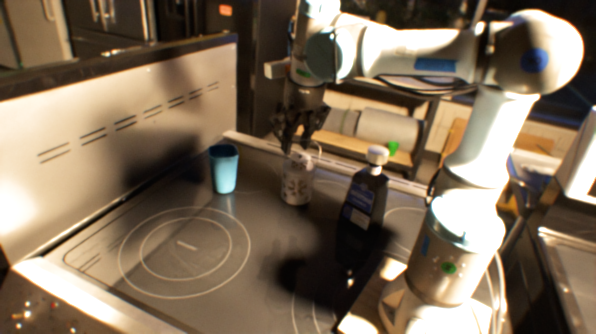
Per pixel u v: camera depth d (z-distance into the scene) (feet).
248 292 1.787
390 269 1.968
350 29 1.328
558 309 1.934
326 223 2.346
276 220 2.320
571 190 2.242
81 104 1.998
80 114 2.010
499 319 1.602
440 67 1.203
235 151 2.494
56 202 2.026
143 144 2.573
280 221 2.315
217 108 3.382
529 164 3.992
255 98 8.681
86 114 2.047
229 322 1.625
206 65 3.013
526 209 3.058
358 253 2.122
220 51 3.149
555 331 1.897
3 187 1.716
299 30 1.740
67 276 1.720
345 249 2.142
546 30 0.992
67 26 10.470
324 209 2.482
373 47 1.278
